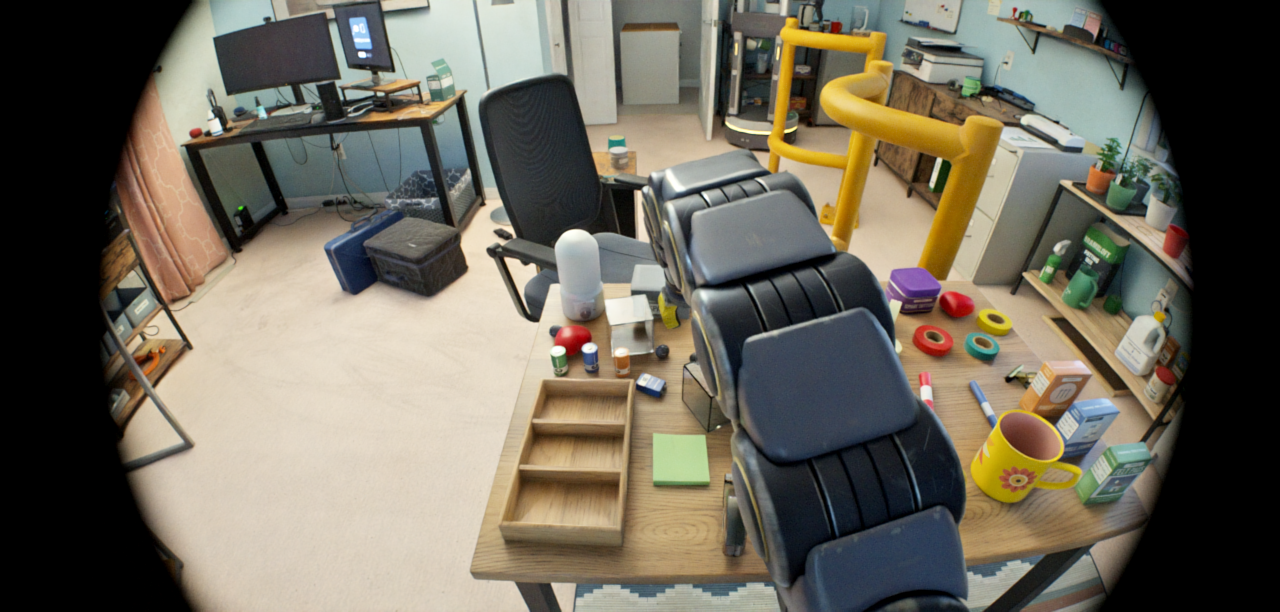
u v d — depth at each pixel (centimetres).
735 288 16.6
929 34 345.5
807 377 14.6
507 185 135.5
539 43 265.4
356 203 317.1
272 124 231.7
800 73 432.6
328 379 185.0
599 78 436.2
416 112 234.2
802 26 414.0
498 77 276.6
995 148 94.6
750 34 349.8
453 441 160.7
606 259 167.6
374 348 200.3
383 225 238.2
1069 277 208.1
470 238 279.0
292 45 239.0
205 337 207.3
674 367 82.0
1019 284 219.8
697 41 569.6
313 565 123.5
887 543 13.1
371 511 138.5
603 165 209.5
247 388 180.3
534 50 267.7
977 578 117.2
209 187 248.0
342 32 239.0
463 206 291.5
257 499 139.6
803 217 18.0
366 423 166.8
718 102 477.6
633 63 502.5
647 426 71.9
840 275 16.1
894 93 325.6
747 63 455.0
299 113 255.0
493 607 117.0
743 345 15.3
